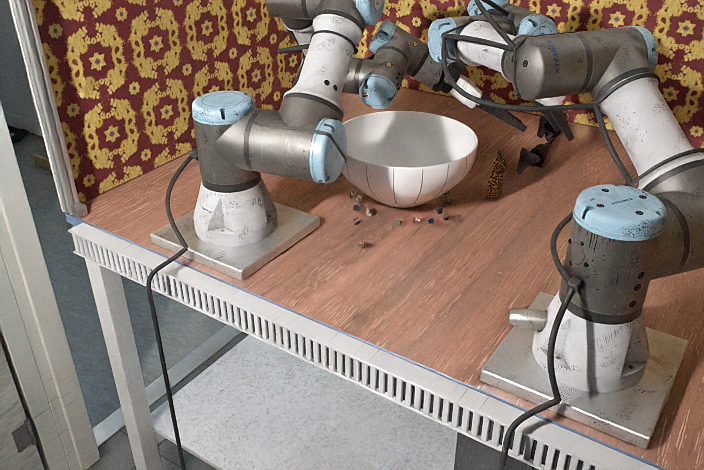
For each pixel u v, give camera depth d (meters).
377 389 0.858
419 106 1.583
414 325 0.897
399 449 1.392
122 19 1.150
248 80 1.452
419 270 1.007
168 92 1.279
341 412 1.480
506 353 0.822
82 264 2.406
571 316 0.758
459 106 1.582
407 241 1.076
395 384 0.834
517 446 0.759
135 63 1.198
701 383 0.802
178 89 1.297
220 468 1.356
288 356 1.636
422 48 1.234
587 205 0.706
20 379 1.425
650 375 0.788
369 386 0.863
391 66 1.189
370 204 1.181
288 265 1.021
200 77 1.335
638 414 0.736
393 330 0.889
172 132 1.316
